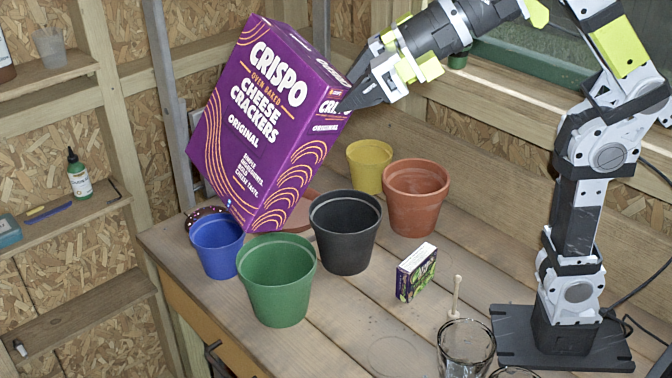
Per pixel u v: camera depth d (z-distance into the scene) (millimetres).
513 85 1085
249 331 979
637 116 675
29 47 1198
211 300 1038
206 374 1454
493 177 1135
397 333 970
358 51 1381
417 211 1112
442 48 632
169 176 1580
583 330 876
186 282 1075
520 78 1097
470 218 1213
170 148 1201
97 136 1388
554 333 886
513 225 1146
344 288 1057
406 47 589
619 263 997
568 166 728
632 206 1041
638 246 956
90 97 1257
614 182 1049
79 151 1372
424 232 1157
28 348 1393
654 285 961
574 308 858
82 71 1176
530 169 1180
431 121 1335
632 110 666
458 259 1113
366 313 1007
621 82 658
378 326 983
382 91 600
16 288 1406
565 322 873
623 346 923
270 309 945
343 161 1397
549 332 889
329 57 1365
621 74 646
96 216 1339
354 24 1396
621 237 974
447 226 1194
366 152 1311
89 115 1352
